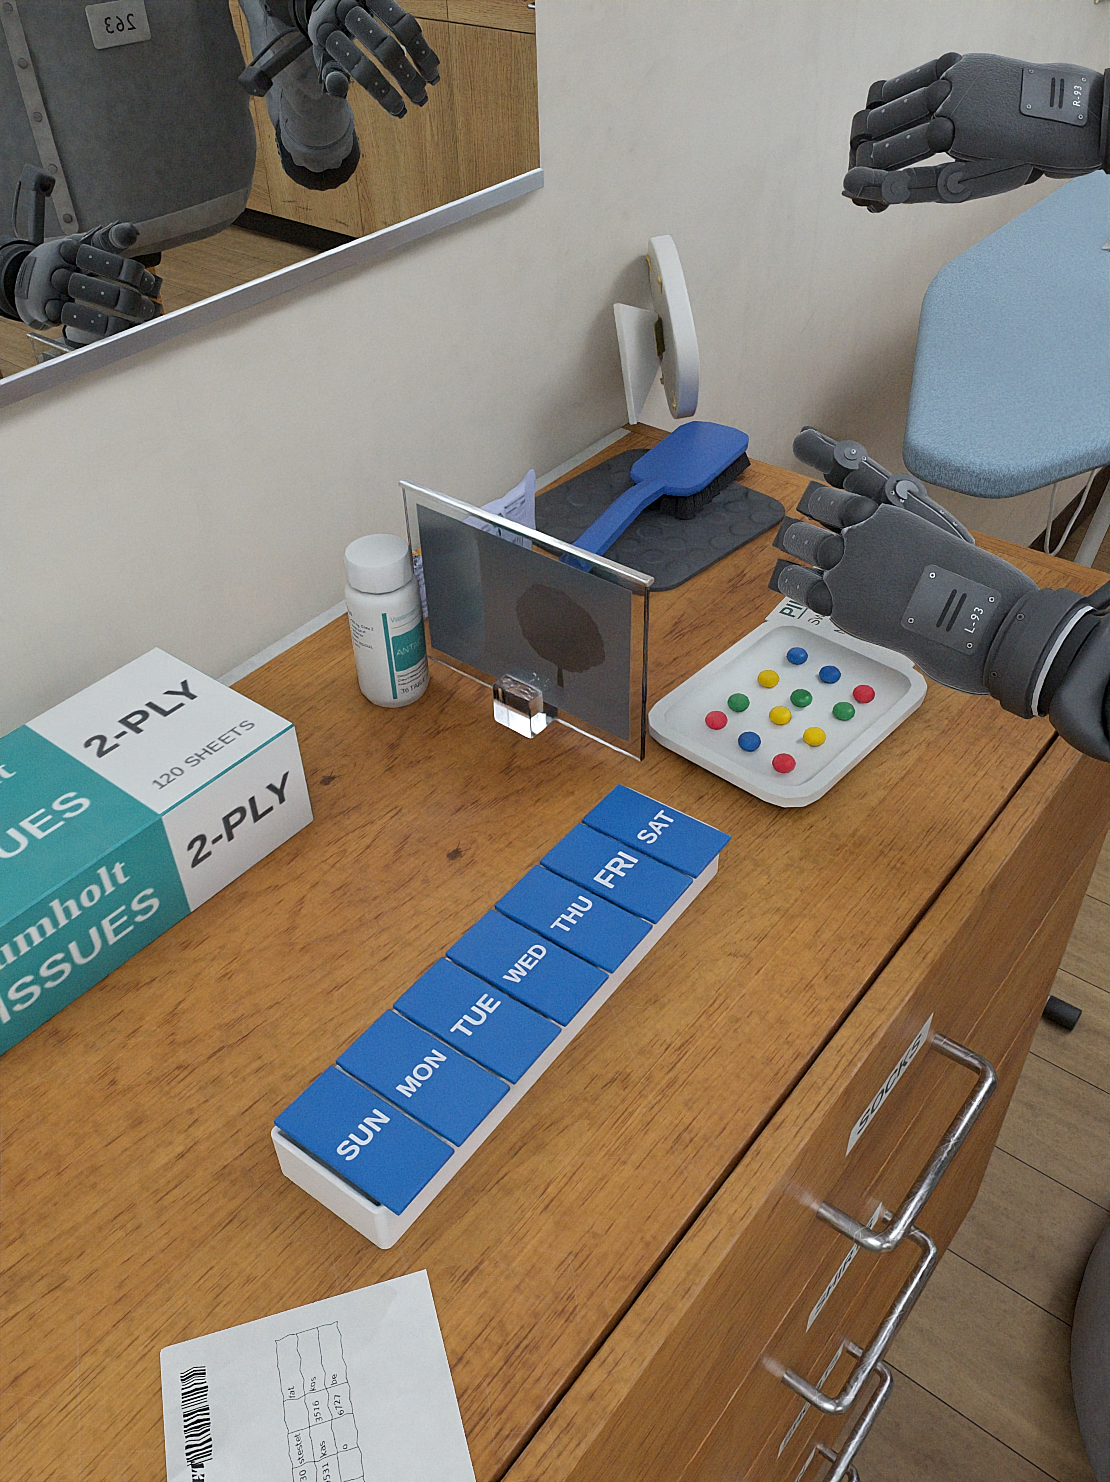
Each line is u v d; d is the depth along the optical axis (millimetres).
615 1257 497
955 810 687
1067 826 788
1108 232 1329
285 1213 515
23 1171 533
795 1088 558
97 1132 546
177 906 633
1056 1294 1344
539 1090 557
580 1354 468
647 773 717
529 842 677
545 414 980
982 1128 1094
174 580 752
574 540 908
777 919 630
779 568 682
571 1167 528
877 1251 607
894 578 623
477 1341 473
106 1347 475
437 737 747
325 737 749
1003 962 798
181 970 615
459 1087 520
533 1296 486
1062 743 732
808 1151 549
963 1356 1297
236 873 659
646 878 608
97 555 701
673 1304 485
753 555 893
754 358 1211
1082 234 1326
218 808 628
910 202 747
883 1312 1040
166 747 637
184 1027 588
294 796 672
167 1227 512
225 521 765
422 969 611
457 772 722
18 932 557
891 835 674
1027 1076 1553
